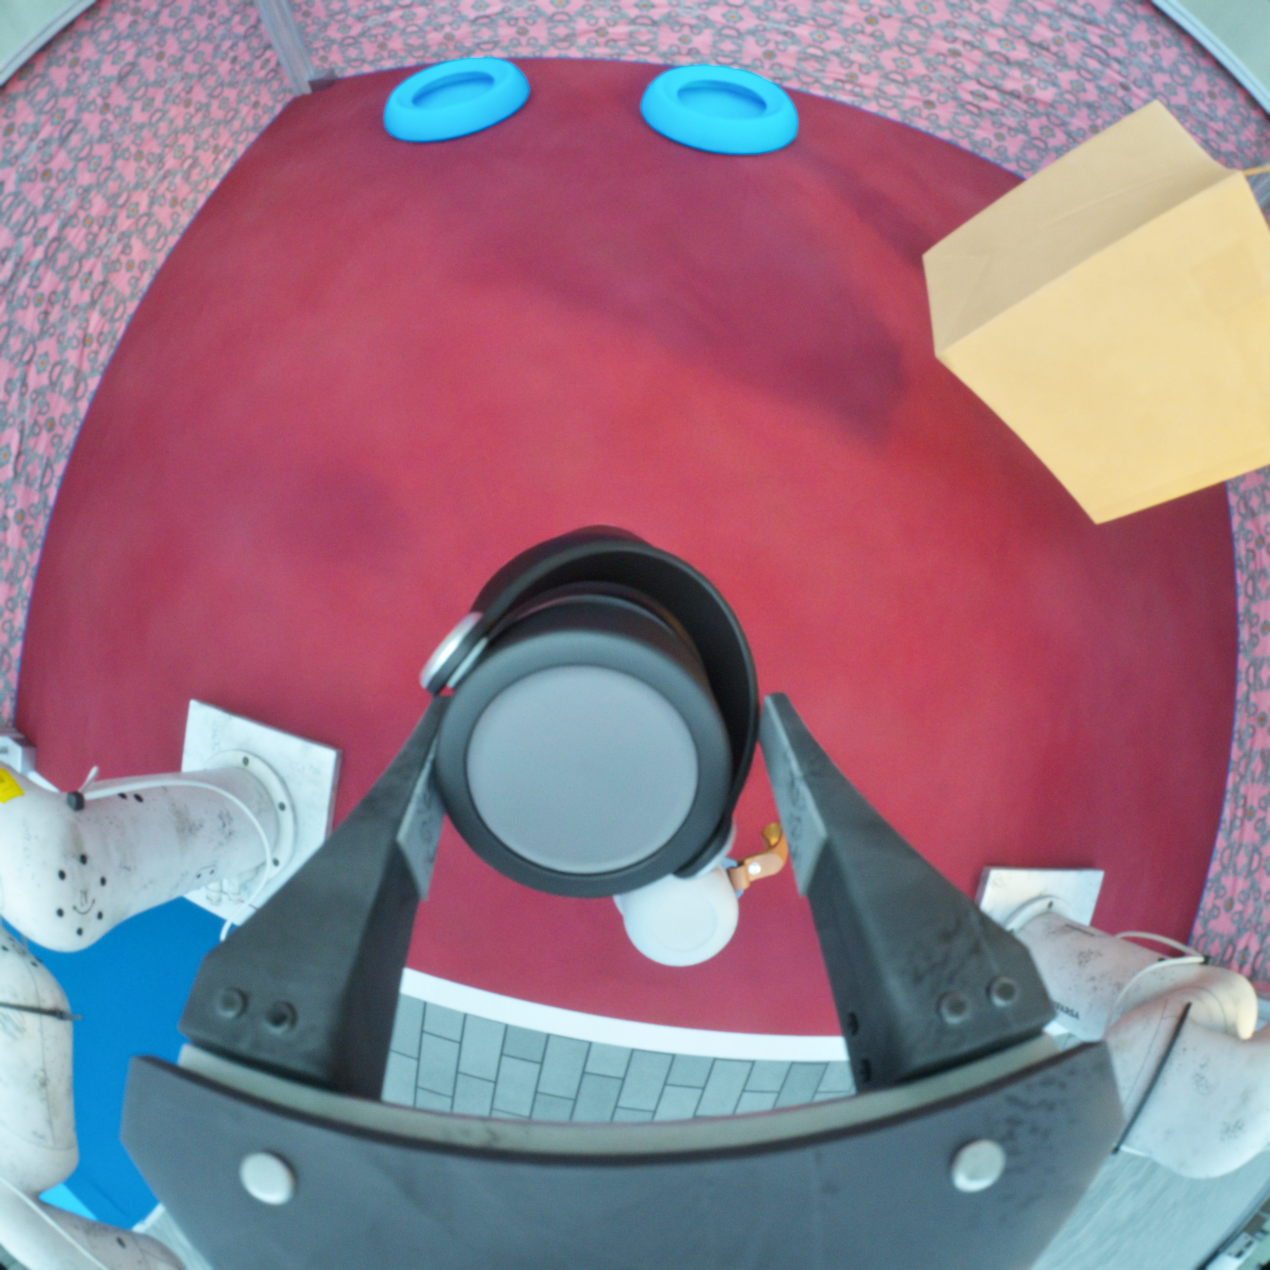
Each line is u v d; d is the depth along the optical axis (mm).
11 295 295
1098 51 273
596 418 530
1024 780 497
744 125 538
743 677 125
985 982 55
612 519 518
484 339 539
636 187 573
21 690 475
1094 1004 297
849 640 510
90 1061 382
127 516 508
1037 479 538
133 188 412
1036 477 538
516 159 578
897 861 76
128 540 505
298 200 570
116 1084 391
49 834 182
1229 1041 121
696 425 531
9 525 426
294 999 52
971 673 509
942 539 524
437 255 554
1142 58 224
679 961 260
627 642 91
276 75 532
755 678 124
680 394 535
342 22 478
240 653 494
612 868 100
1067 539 530
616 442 527
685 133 560
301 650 496
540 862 99
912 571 519
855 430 536
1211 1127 87
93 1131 272
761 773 493
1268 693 445
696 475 525
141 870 257
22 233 258
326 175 577
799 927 476
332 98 610
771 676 504
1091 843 489
